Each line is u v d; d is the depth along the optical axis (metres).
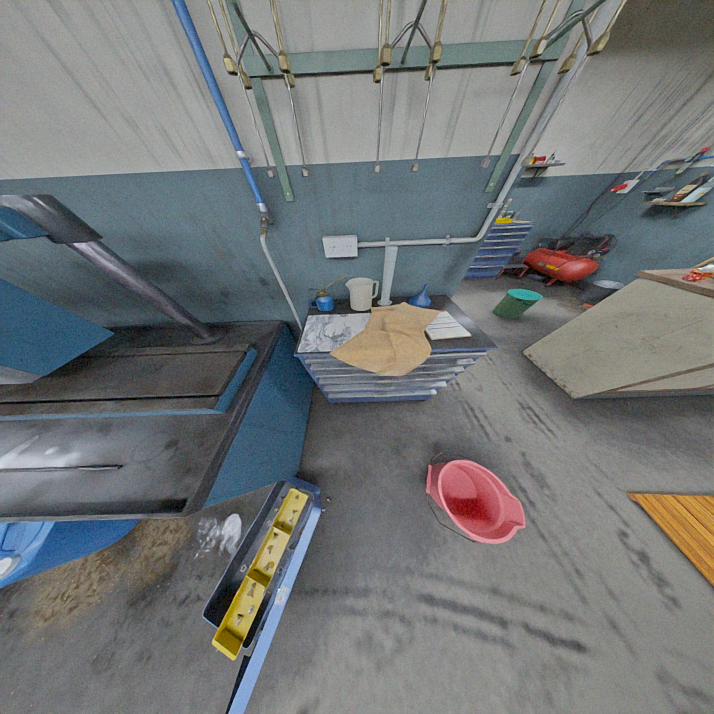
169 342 0.782
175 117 0.409
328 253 0.657
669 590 0.661
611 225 2.196
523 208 2.375
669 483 0.892
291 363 0.922
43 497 0.380
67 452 0.448
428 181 0.518
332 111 0.408
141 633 0.634
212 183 0.509
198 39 0.314
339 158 0.473
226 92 0.383
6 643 0.629
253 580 0.604
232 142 0.415
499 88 0.387
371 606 0.658
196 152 0.457
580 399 1.253
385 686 0.551
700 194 1.592
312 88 0.381
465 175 0.509
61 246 0.648
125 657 0.601
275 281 0.804
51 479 0.405
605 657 0.572
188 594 0.693
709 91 1.562
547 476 0.931
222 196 0.536
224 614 0.606
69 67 0.354
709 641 0.586
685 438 1.042
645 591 0.661
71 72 0.358
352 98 0.393
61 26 0.320
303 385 1.097
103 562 0.763
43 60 0.347
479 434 1.101
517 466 0.969
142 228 0.604
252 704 0.538
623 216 2.096
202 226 0.604
